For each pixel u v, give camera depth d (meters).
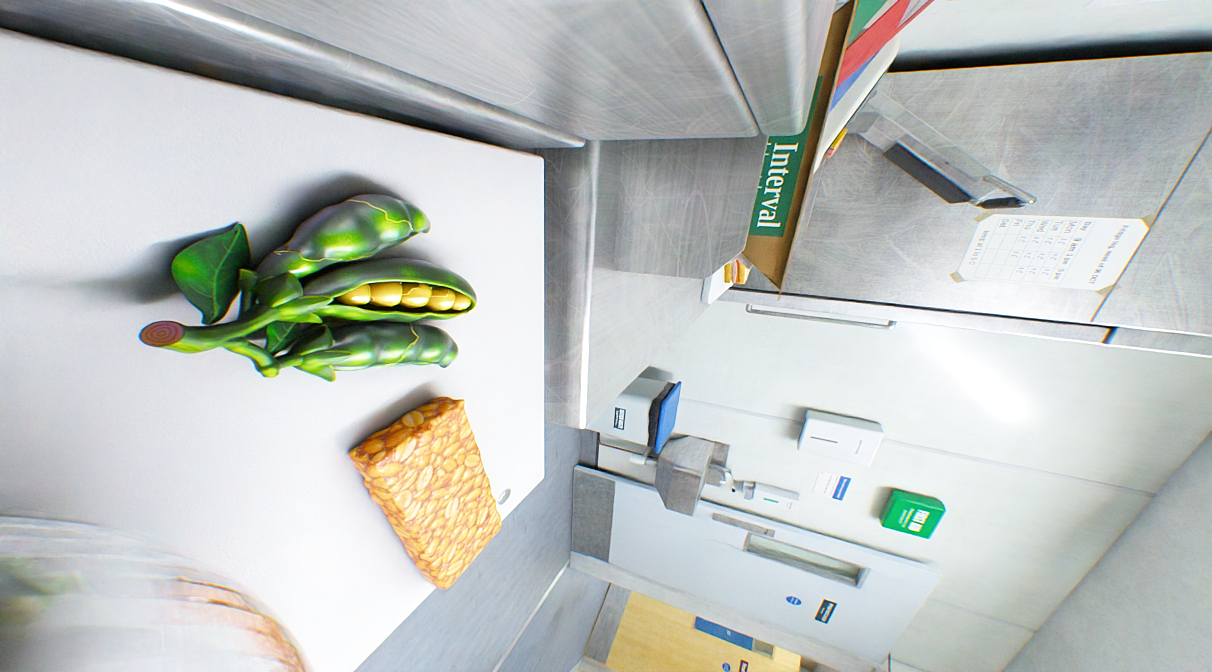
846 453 2.023
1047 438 1.771
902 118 0.760
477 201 0.168
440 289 0.145
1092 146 0.887
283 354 0.105
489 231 0.178
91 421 0.084
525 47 0.082
